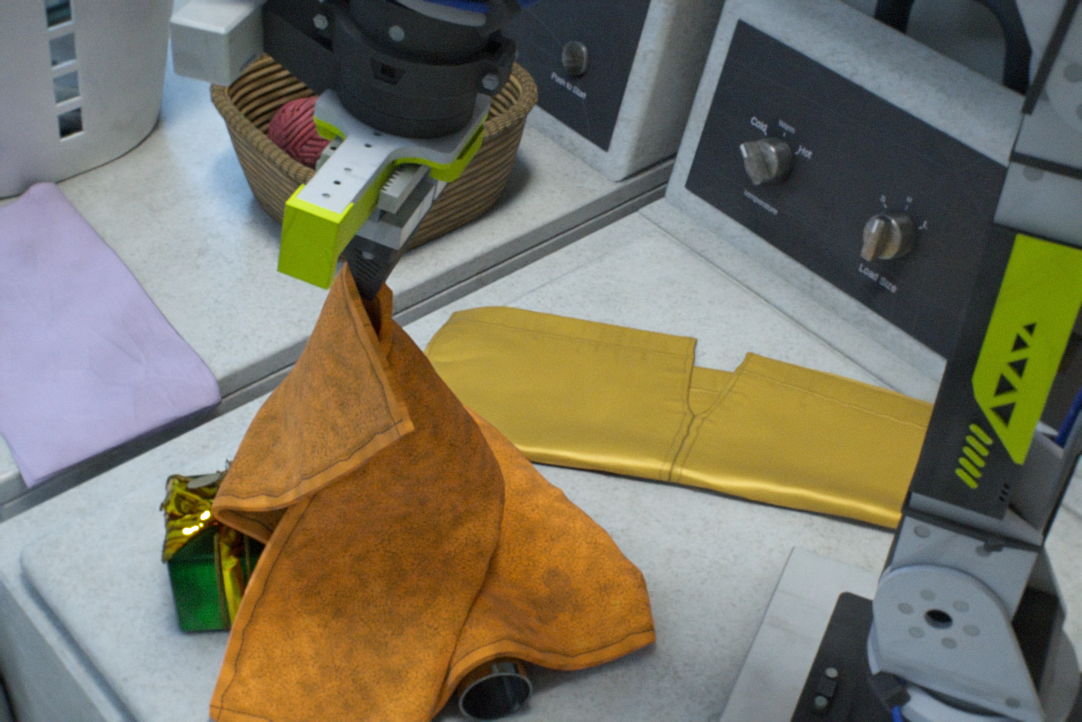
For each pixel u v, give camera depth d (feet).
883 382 3.407
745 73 3.607
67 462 3.124
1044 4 1.559
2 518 3.149
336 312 2.306
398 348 2.326
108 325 3.435
